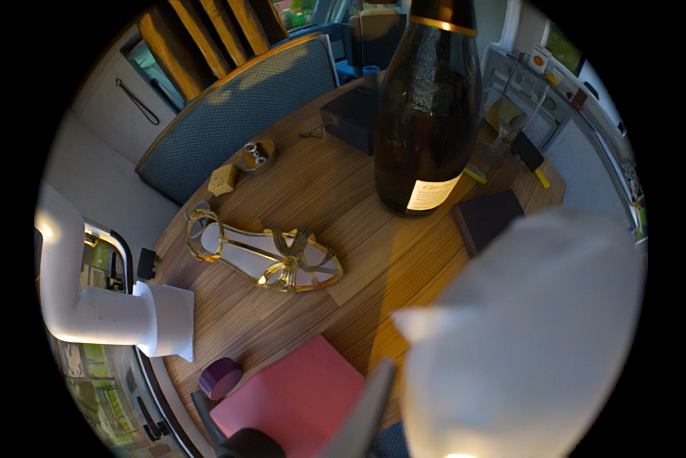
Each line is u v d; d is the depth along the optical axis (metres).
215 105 0.431
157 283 0.270
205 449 0.136
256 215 0.258
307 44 0.425
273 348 0.199
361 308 0.197
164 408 0.138
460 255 0.193
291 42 0.409
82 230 0.056
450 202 0.213
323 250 0.214
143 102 0.243
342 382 0.130
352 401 0.111
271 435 0.059
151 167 0.402
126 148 0.301
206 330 0.221
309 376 0.107
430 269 0.196
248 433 0.054
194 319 0.229
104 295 0.092
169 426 0.120
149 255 0.260
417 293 0.191
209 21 0.158
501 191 0.185
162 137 0.390
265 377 0.077
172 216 0.548
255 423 0.063
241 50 0.285
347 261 0.215
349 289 0.206
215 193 0.283
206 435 0.160
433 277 0.192
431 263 0.197
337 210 0.236
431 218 0.212
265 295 0.220
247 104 0.509
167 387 0.184
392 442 0.322
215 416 0.069
